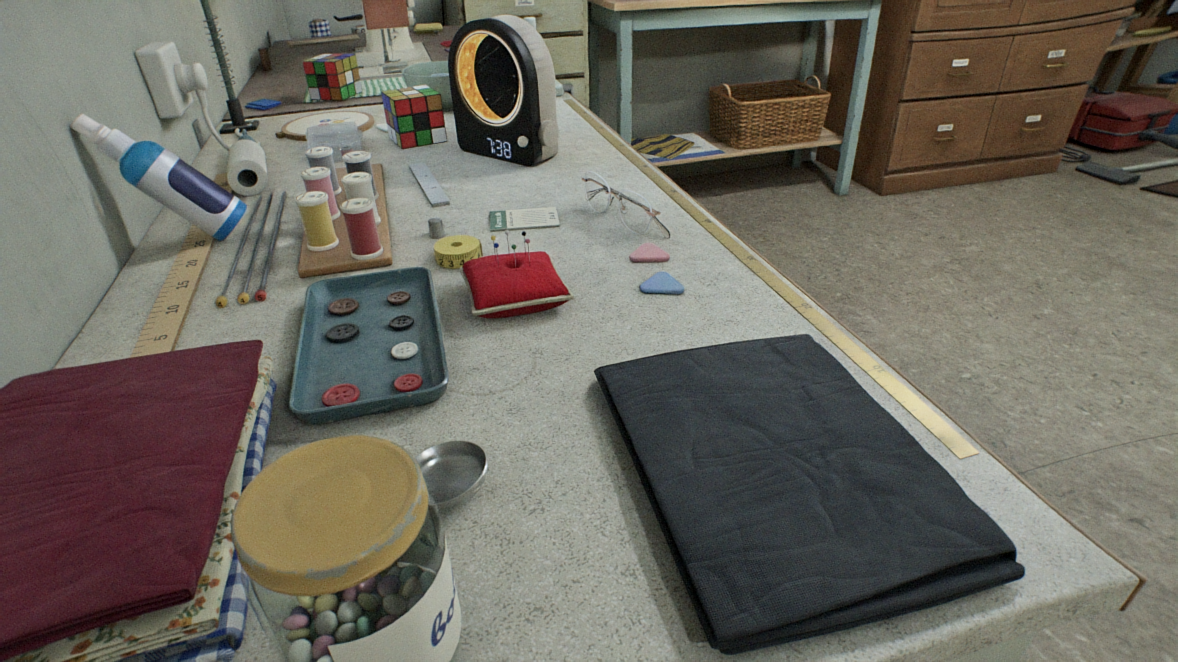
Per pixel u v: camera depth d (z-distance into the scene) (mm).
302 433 457
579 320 575
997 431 1565
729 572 331
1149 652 1117
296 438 453
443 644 284
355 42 1854
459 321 577
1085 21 2672
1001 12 2543
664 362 486
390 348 538
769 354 494
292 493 259
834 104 3023
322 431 459
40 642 283
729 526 355
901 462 397
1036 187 2905
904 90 2595
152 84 848
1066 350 1840
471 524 387
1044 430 1562
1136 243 2407
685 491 378
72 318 575
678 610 337
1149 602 1188
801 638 315
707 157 2613
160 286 645
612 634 327
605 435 449
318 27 2149
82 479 349
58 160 607
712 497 373
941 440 437
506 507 397
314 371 512
